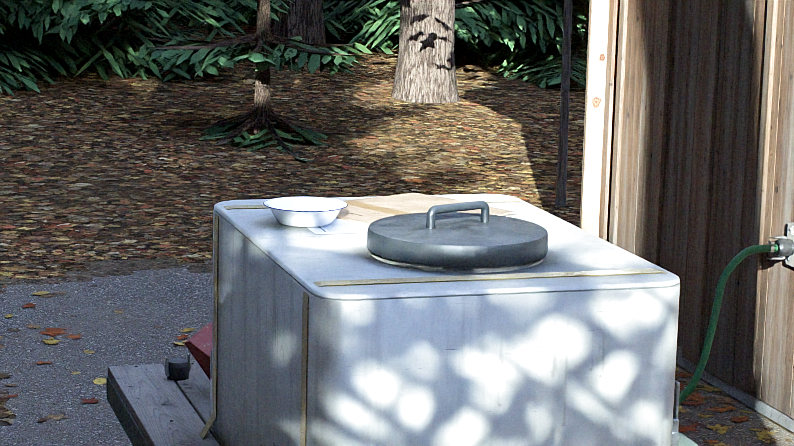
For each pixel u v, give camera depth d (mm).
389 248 3812
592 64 7727
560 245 4060
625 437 3762
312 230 4145
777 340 6473
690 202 7079
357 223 4238
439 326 3607
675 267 7217
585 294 3682
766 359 6551
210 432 4542
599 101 7765
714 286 6911
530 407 3692
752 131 6601
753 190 6606
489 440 3679
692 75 7033
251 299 4074
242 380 4182
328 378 3581
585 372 3712
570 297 3674
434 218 3874
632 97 7548
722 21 6792
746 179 6653
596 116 7773
